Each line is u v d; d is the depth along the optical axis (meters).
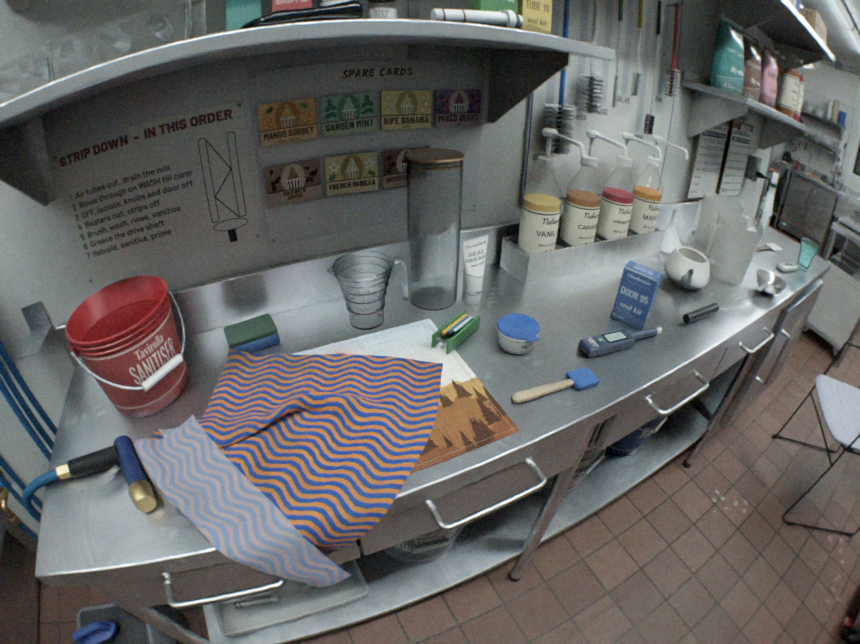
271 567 0.436
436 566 1.004
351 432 0.575
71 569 0.331
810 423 1.591
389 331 0.772
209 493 0.472
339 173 0.736
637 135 0.984
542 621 1.044
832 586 0.849
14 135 0.360
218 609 0.825
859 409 1.095
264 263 0.774
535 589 1.141
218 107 0.578
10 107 0.246
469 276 0.813
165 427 0.559
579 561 1.212
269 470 0.512
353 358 0.707
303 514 0.460
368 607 0.898
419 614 1.081
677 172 1.156
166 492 0.452
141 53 0.305
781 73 1.023
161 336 0.551
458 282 0.925
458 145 0.810
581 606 1.072
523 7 0.576
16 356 0.582
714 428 1.344
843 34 1.970
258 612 0.849
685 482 1.434
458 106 0.756
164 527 0.421
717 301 0.888
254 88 0.587
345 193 0.763
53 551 0.342
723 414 1.300
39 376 0.632
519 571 1.114
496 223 0.954
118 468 0.462
